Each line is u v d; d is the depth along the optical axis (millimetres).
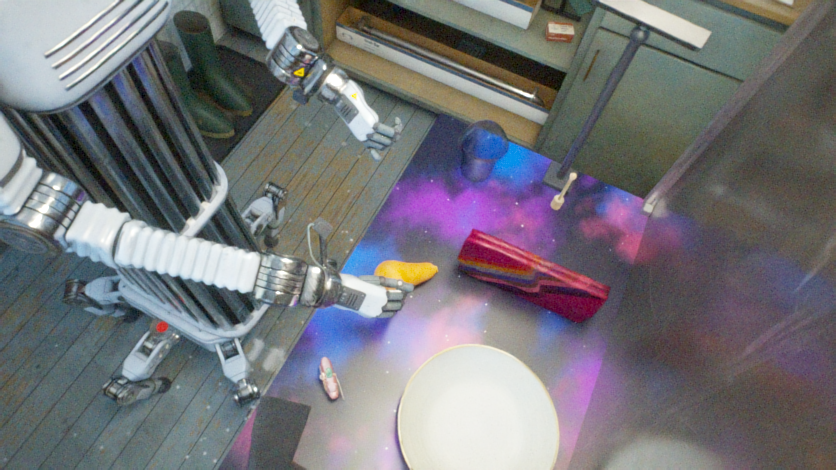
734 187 739
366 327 969
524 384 911
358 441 876
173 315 1440
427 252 1050
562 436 903
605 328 1001
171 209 1019
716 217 753
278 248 1867
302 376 919
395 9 2288
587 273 1053
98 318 1706
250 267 758
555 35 1716
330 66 851
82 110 785
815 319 439
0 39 572
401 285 860
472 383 926
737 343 541
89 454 1520
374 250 1044
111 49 696
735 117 873
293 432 864
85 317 1704
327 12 2044
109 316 1711
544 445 865
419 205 1100
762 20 1300
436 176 1137
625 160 1814
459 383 924
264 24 870
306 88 856
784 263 524
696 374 595
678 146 1671
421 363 945
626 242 1093
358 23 2124
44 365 1626
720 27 1337
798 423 402
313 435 876
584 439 864
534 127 2054
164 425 1570
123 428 1558
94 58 678
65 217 714
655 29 786
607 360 940
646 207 1116
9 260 1777
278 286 752
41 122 756
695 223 825
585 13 1815
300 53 814
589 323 1003
